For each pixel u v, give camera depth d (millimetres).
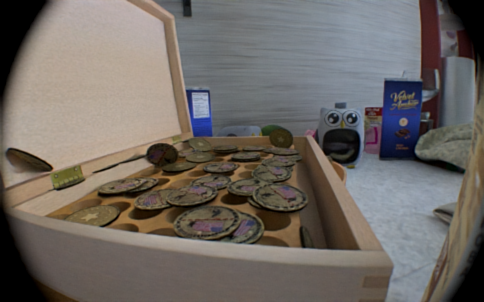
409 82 404
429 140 426
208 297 98
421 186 295
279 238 130
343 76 733
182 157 341
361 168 396
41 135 186
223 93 644
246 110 671
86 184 205
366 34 725
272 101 687
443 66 534
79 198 197
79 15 228
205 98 540
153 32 384
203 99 537
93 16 250
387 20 736
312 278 85
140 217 181
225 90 644
